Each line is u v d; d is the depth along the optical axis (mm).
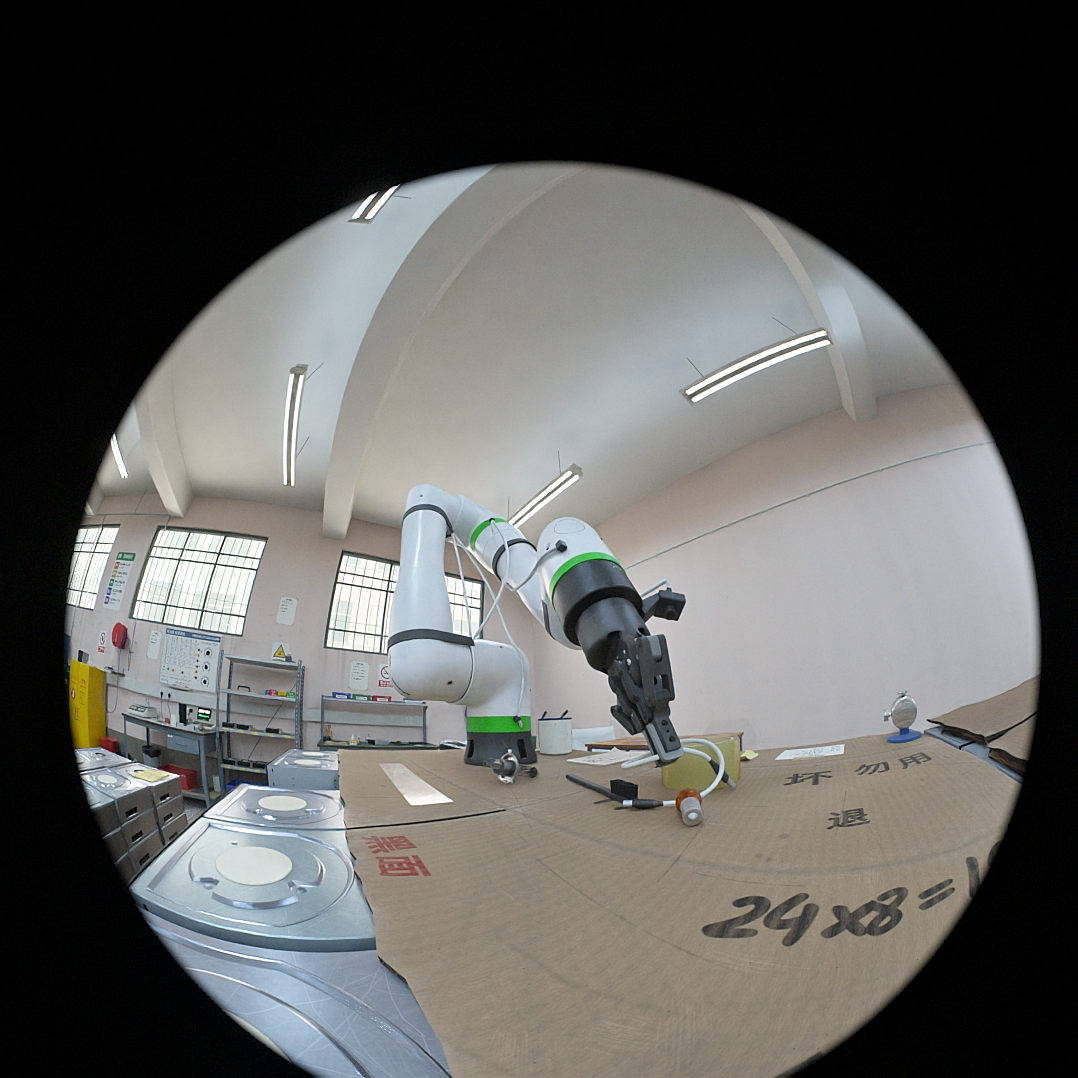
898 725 193
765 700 1960
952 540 590
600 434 2219
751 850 123
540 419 2049
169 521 1129
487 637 3961
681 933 72
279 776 328
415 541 546
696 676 2476
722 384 1185
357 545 2986
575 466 2153
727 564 2313
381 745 2427
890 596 1166
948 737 109
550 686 4020
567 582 341
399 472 2438
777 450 1840
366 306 709
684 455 2382
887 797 100
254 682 2003
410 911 89
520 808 271
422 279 557
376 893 96
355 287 513
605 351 1384
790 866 91
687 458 2416
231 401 780
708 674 2387
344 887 101
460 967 59
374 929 73
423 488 598
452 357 1354
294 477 1648
